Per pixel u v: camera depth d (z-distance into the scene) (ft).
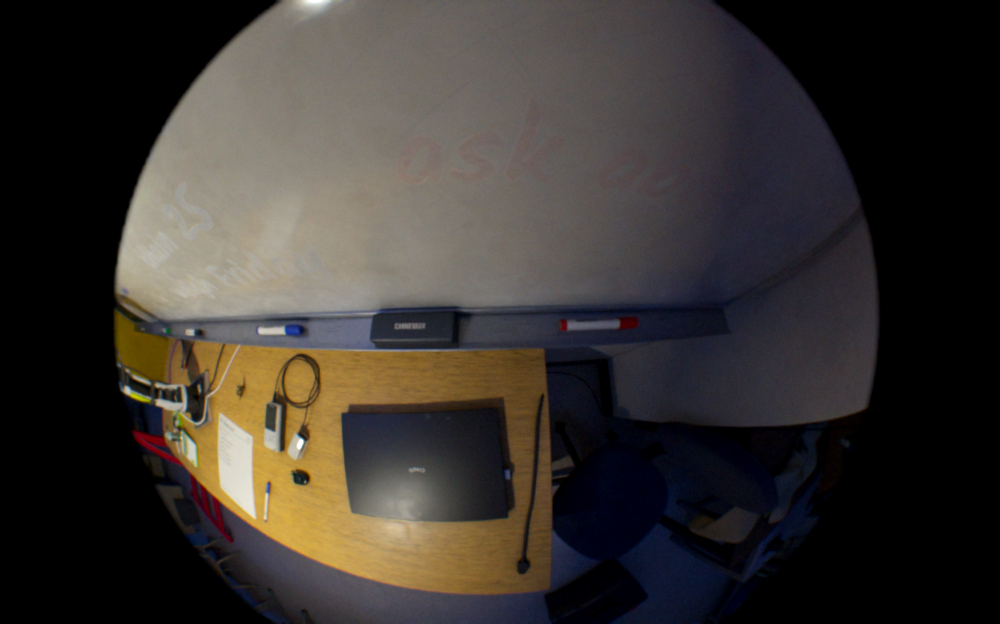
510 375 1.495
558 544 2.800
